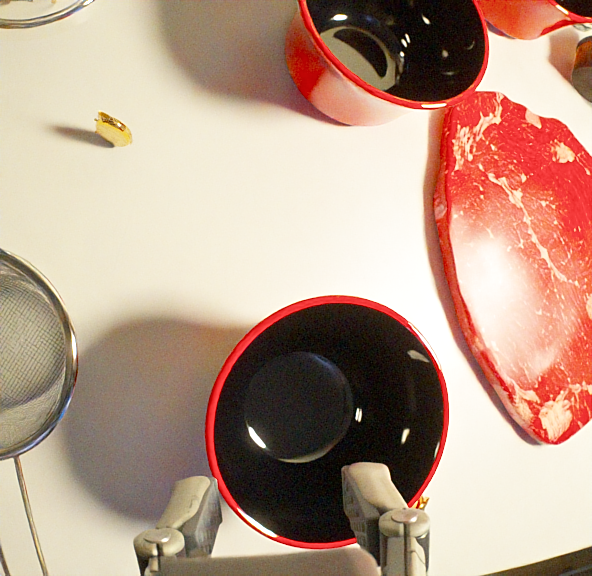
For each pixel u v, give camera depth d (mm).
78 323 270
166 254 287
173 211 289
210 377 290
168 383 283
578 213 361
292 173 312
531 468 357
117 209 280
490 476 344
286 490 263
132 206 283
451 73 287
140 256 283
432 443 248
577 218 360
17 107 264
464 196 329
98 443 269
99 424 270
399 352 259
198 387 288
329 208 317
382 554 107
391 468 260
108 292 276
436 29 297
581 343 354
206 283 293
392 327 247
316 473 282
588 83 375
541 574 1302
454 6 280
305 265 311
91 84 278
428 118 344
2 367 256
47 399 255
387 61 324
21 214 263
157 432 280
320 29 309
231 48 304
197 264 292
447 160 329
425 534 104
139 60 287
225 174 299
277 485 265
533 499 357
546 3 296
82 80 276
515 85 372
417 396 260
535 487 358
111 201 279
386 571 88
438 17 292
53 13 254
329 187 318
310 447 293
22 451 183
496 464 346
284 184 310
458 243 325
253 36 309
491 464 345
